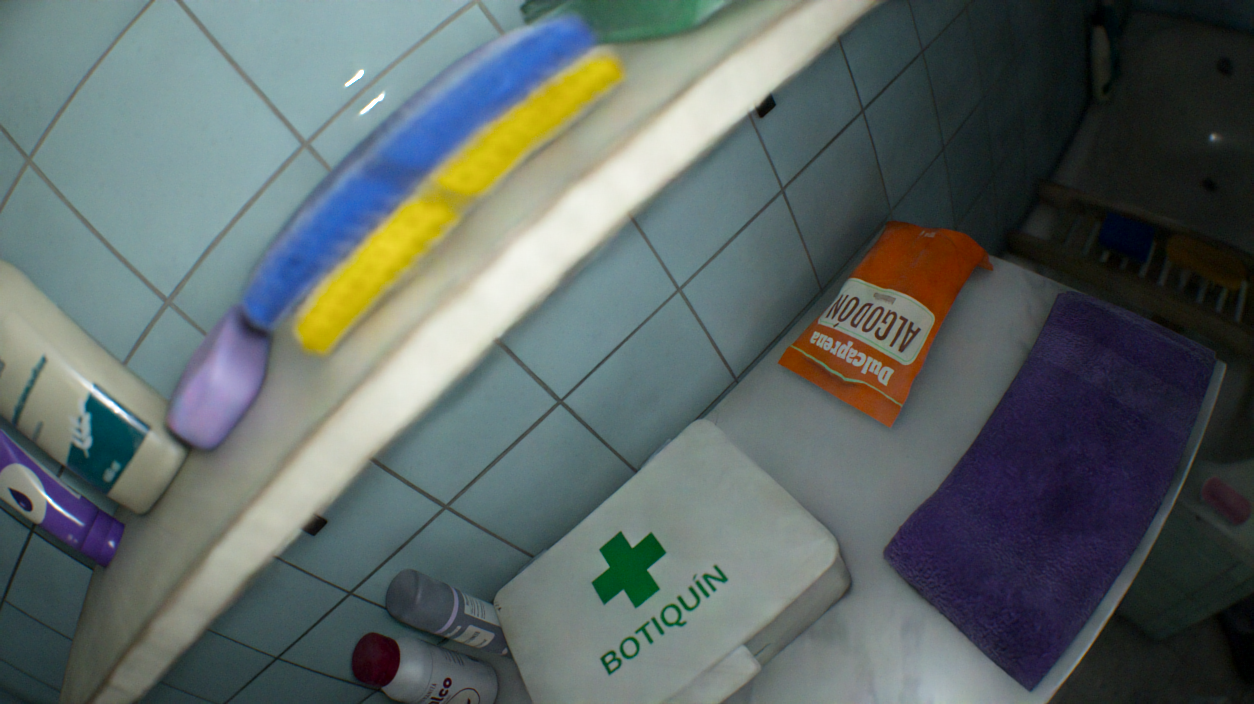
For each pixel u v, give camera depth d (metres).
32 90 0.181
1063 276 0.854
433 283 0.153
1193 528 0.366
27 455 0.192
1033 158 0.749
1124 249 0.580
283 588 0.409
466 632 0.412
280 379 0.191
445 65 0.312
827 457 0.439
